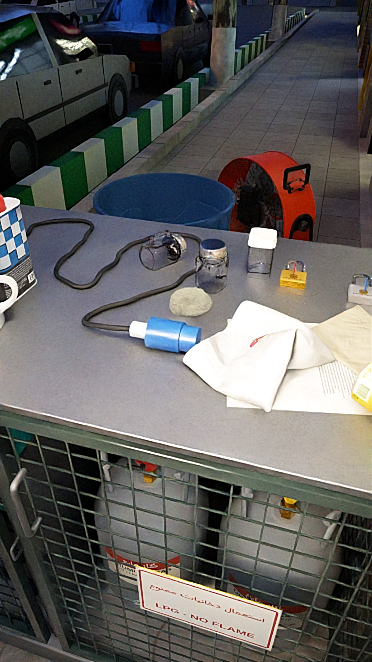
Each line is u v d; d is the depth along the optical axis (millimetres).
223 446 607
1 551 983
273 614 792
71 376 713
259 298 885
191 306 841
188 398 676
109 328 778
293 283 907
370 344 767
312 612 1085
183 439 616
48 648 1278
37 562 962
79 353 756
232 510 1139
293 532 667
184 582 818
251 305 781
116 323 821
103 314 843
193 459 626
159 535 1092
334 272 963
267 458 592
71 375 714
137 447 642
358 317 826
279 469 579
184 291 876
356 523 1219
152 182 2326
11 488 732
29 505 950
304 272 929
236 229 3118
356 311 837
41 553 969
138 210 2362
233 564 1081
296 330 668
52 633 1302
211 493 1655
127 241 1074
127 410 657
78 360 742
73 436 665
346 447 606
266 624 821
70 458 717
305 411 656
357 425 636
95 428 636
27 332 800
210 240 868
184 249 985
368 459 591
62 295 893
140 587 881
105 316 838
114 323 821
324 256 1018
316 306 864
